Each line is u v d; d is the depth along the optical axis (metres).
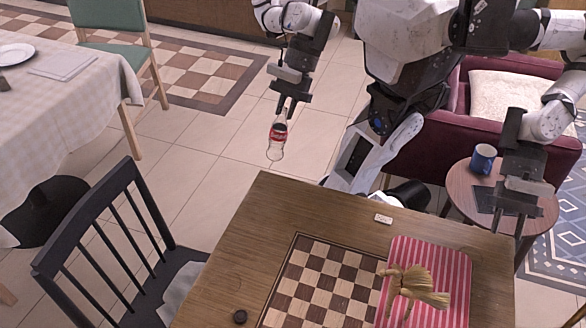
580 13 0.964
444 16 0.989
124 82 1.907
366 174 1.377
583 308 1.347
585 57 0.990
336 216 1.220
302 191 1.288
